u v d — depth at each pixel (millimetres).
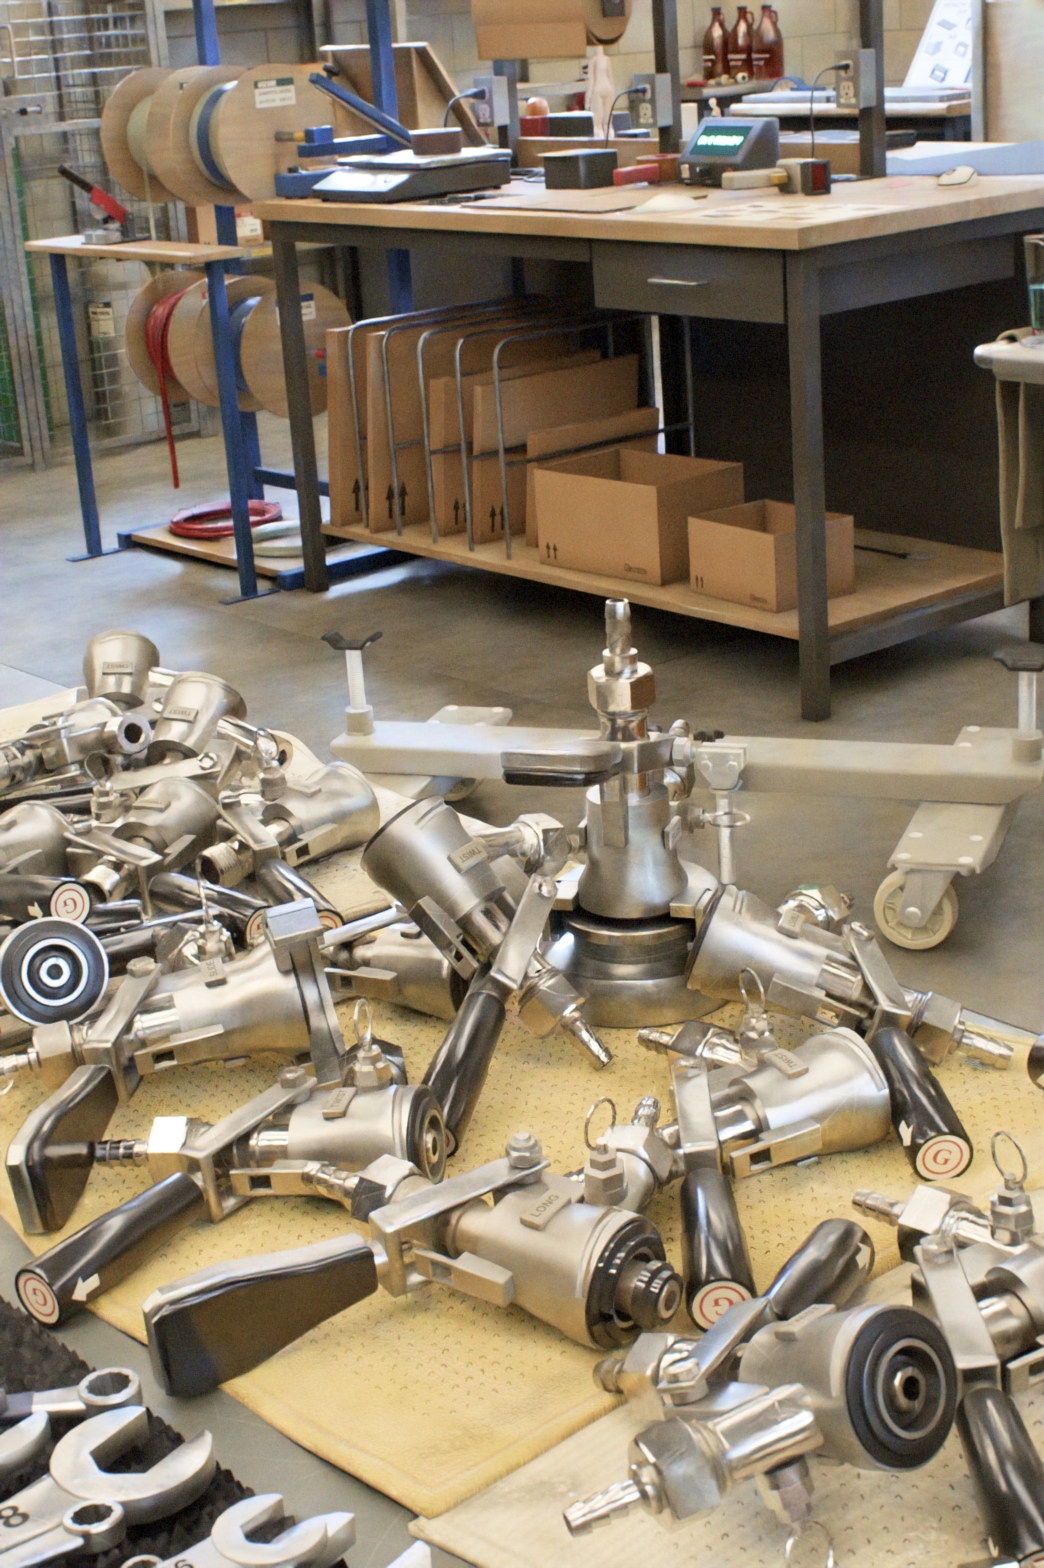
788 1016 1009
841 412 5198
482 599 5431
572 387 5271
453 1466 711
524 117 5986
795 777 3568
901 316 4995
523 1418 735
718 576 4644
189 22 8037
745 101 7559
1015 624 4936
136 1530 697
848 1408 638
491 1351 778
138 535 6148
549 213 4606
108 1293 828
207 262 5323
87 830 1190
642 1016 1004
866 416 5144
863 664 4735
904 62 9838
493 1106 947
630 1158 818
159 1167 885
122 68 7200
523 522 5308
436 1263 809
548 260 5819
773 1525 682
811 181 4567
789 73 9848
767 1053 900
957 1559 661
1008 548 2954
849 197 4512
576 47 5173
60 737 1269
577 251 4570
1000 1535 642
